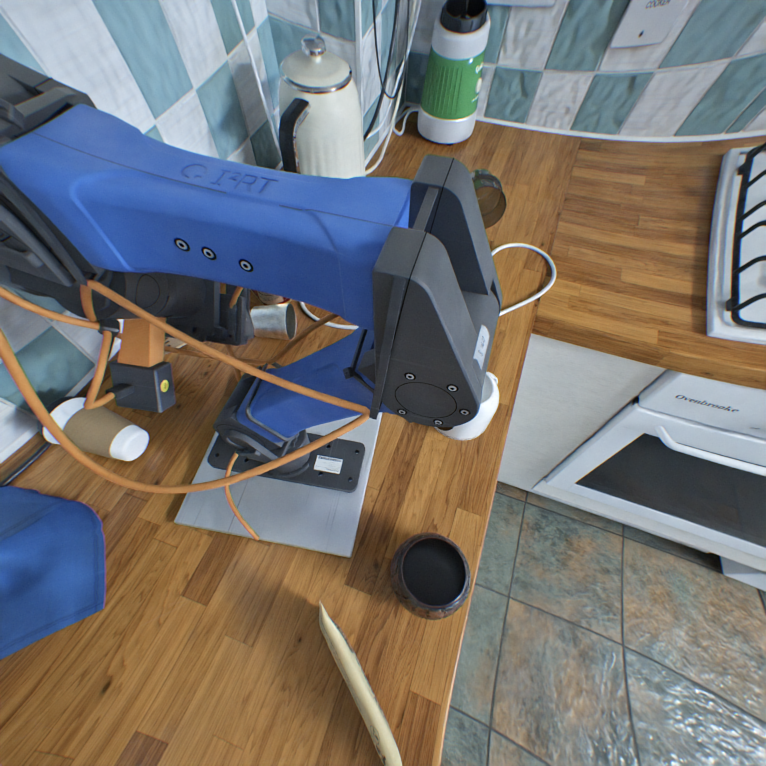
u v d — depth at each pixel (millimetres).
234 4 539
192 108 651
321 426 568
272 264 210
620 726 1164
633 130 962
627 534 1410
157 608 458
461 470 548
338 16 732
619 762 1136
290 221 189
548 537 1396
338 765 398
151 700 421
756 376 656
